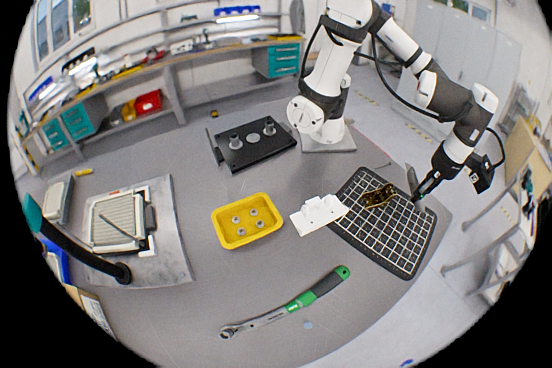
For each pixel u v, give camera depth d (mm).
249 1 2164
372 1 222
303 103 359
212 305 168
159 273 182
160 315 104
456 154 200
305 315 167
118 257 165
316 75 335
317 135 532
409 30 4307
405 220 314
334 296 198
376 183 416
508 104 1794
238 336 117
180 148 507
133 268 164
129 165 415
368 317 141
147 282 153
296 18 2586
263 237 309
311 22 2887
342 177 443
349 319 147
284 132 569
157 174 411
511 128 1746
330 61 299
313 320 156
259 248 288
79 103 945
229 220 333
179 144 521
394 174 440
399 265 224
